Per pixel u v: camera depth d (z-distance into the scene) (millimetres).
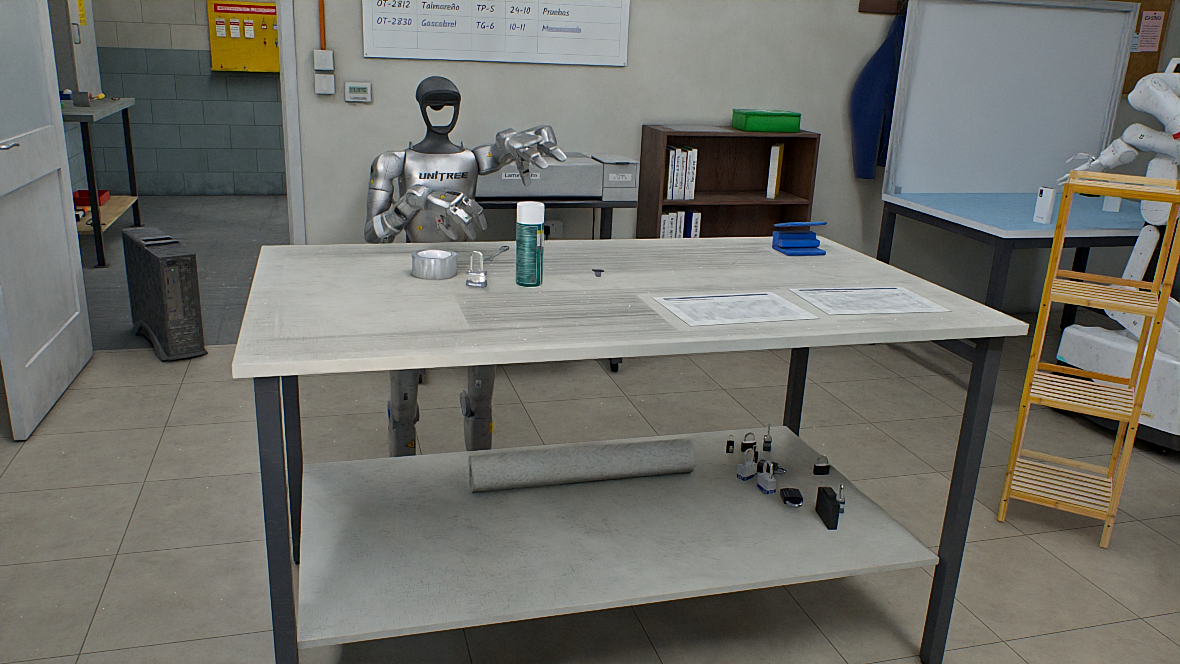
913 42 4265
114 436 3301
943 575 2169
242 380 3870
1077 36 4537
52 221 3624
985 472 3327
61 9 6294
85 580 2453
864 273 2336
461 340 1694
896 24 4549
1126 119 5196
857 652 2303
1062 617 2484
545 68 4220
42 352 3420
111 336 4329
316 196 4118
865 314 1976
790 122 4348
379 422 3520
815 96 4630
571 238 4509
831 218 4872
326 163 4086
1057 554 2798
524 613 1907
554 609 1924
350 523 2216
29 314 3339
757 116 4305
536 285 2063
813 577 2092
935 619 2206
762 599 2506
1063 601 2557
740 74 4485
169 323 3981
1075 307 4993
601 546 2165
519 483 2390
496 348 1660
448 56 4075
